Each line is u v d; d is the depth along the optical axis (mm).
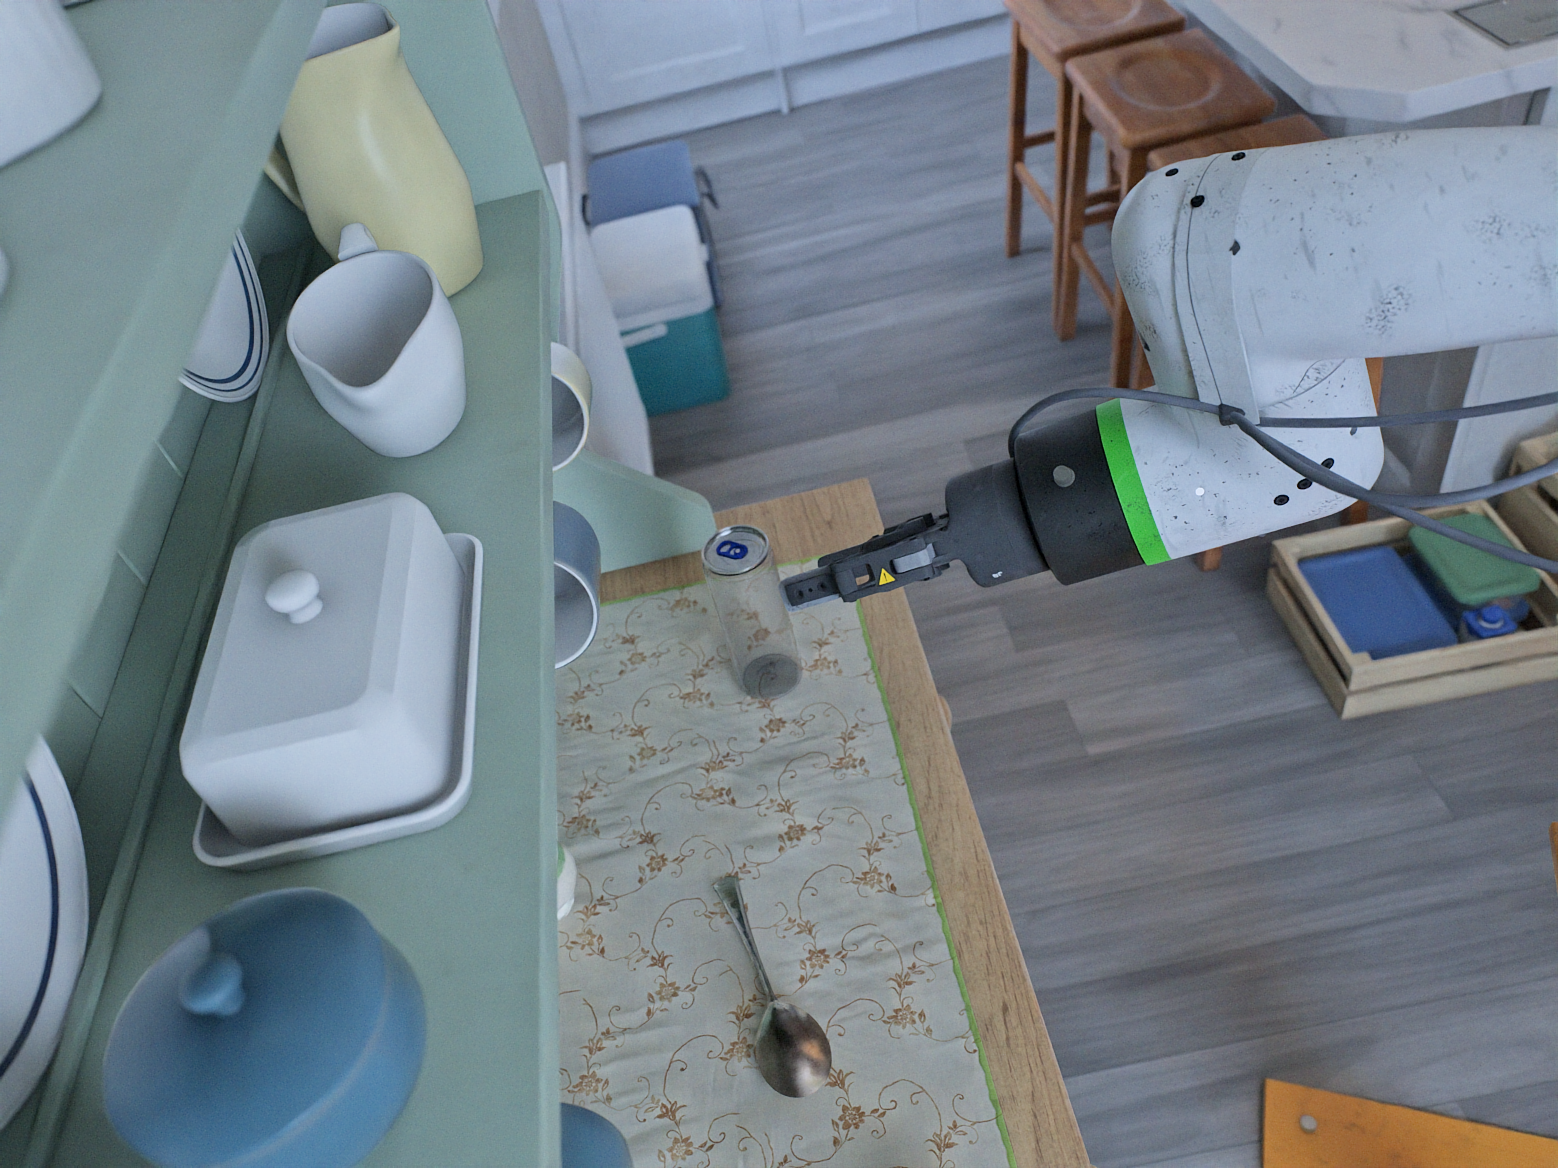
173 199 299
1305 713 1965
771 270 3282
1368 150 545
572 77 3803
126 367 249
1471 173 513
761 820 953
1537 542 1977
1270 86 2344
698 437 2807
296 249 925
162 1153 351
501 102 875
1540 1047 1549
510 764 518
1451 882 1722
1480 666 1899
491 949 455
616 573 1196
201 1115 352
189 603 639
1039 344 2812
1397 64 1562
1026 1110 762
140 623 635
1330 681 1950
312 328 694
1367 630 1939
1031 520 712
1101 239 3079
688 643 1107
